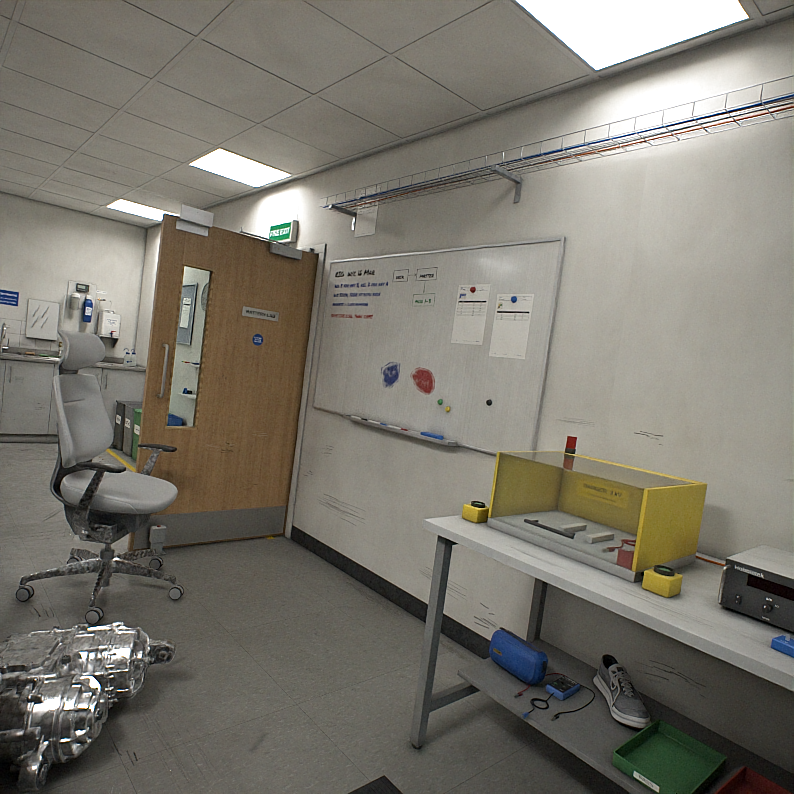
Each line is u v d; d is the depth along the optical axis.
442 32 2.147
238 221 4.922
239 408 3.649
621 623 2.125
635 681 2.072
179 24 2.333
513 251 2.602
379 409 3.269
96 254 6.573
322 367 3.748
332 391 3.642
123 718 1.890
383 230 3.369
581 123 2.390
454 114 2.816
